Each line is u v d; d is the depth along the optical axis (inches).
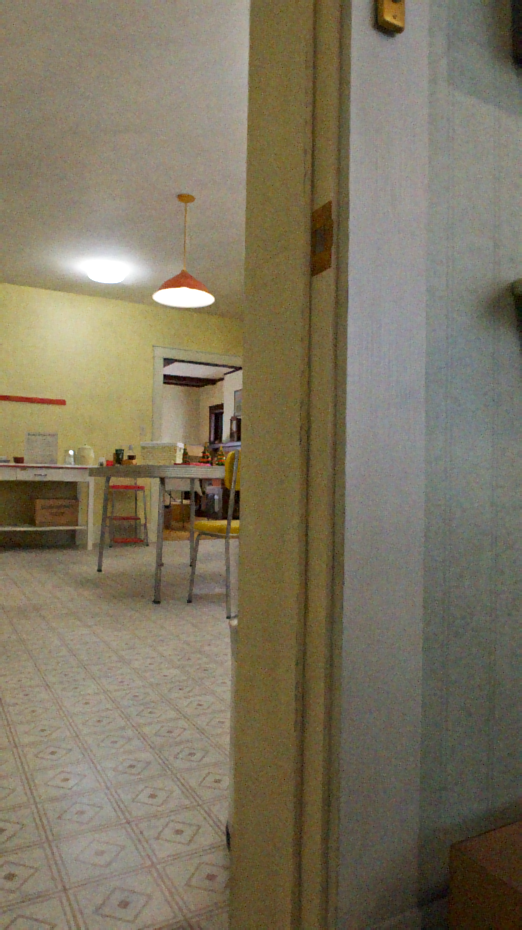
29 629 107.48
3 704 71.57
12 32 102.96
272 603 28.90
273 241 29.70
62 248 201.60
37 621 113.62
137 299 257.83
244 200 164.90
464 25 29.27
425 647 27.70
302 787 26.24
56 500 229.13
